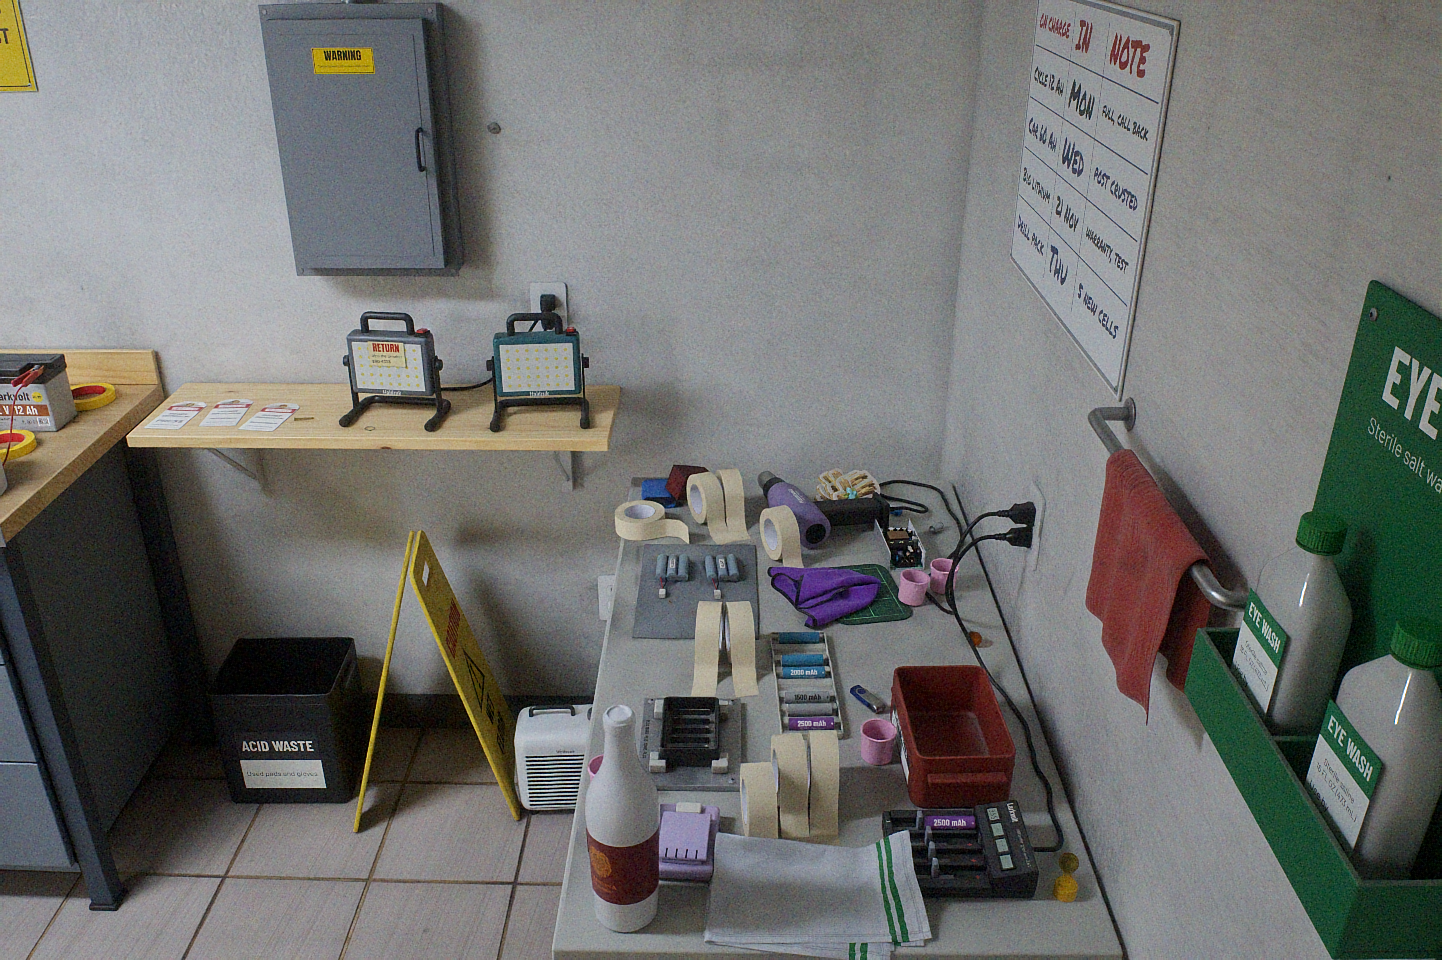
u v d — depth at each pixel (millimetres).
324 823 2560
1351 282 856
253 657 2694
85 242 2335
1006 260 1943
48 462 2109
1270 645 840
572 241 2328
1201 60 1133
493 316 2398
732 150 2247
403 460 2543
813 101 2205
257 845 2496
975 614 1934
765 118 2220
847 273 2351
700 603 1790
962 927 1342
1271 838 799
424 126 2134
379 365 2238
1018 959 1312
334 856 2471
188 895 2365
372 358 2233
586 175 2270
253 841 2507
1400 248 791
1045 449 1697
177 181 2280
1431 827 734
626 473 2552
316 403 2360
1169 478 1216
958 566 1984
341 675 2566
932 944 1320
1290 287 952
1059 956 1310
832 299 2375
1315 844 738
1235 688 863
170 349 2435
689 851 1403
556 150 2250
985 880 1372
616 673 1783
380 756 2764
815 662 1785
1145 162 1278
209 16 2145
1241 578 1041
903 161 2252
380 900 2363
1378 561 803
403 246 2232
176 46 2168
